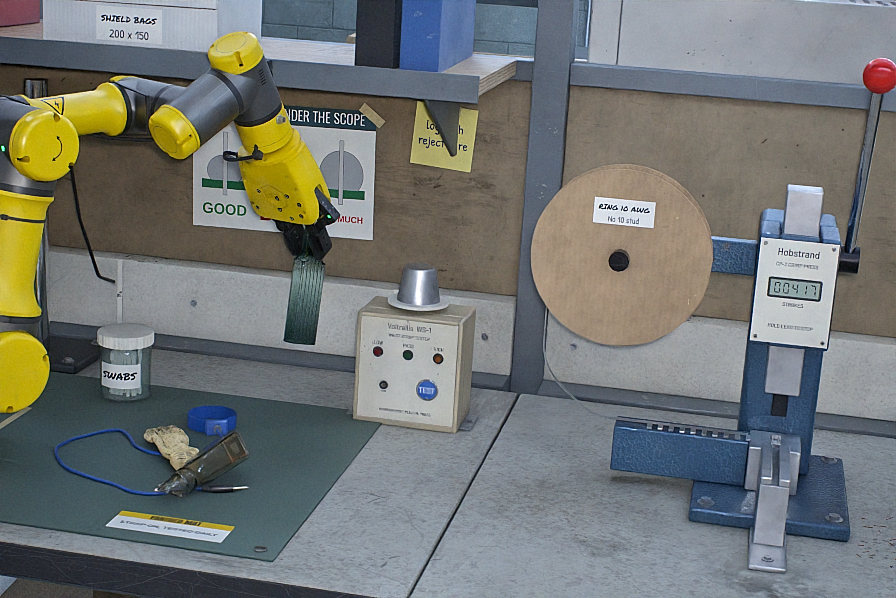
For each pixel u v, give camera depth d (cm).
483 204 222.7
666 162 215.8
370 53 192.0
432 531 168.9
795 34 222.4
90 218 236.0
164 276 231.7
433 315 198.9
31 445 186.1
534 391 225.5
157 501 171.7
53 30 202.9
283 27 878.5
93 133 183.4
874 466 197.5
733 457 182.0
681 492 184.6
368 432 197.7
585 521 174.2
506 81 217.8
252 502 173.0
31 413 197.1
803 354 176.7
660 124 214.7
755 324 175.3
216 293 230.6
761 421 186.1
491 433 201.0
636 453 184.3
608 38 228.0
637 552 166.7
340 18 870.4
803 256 172.3
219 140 228.5
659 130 214.9
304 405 206.5
